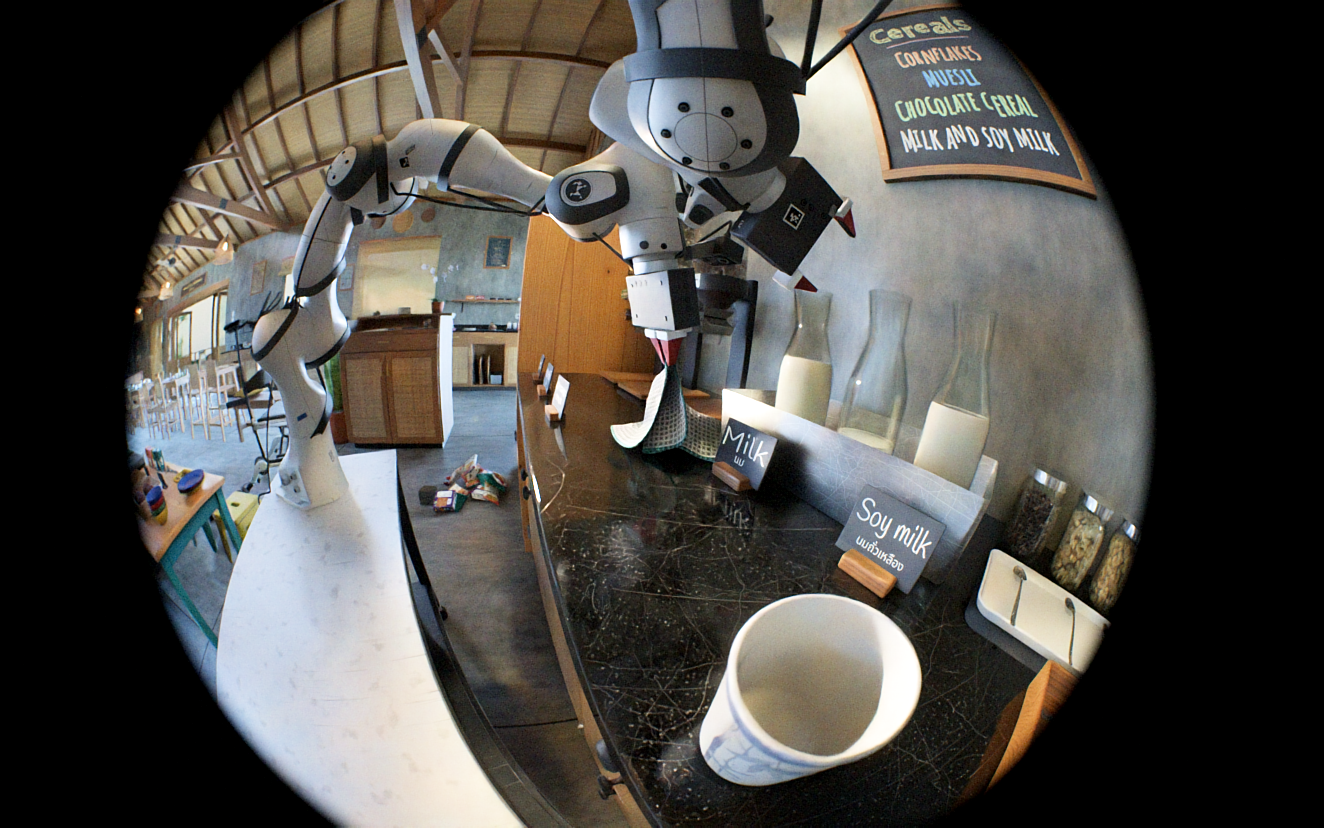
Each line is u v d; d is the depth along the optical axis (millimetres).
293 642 113
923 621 138
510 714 554
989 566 153
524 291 1055
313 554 265
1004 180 135
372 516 415
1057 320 127
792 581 217
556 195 328
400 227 3404
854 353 567
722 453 430
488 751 315
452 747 120
